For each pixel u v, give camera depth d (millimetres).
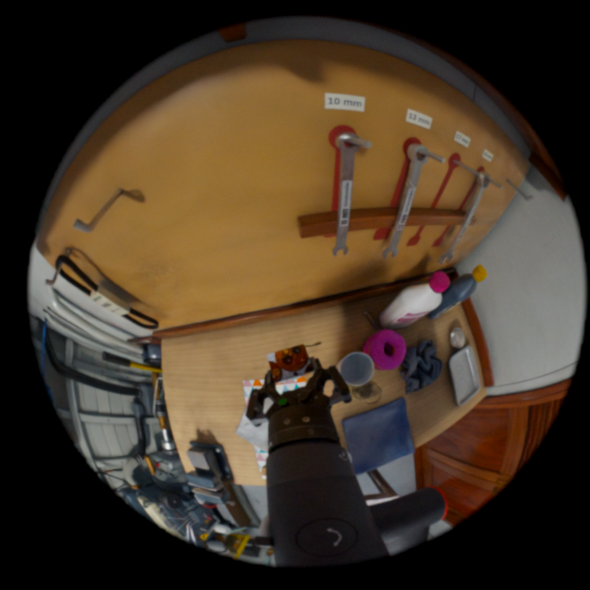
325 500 55
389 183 181
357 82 66
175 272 235
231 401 401
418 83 51
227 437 348
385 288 488
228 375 435
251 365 450
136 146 62
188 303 326
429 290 305
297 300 432
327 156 142
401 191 193
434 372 389
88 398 290
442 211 222
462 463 356
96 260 132
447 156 133
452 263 454
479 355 402
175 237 179
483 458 230
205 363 448
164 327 405
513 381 236
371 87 70
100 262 140
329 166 154
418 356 425
